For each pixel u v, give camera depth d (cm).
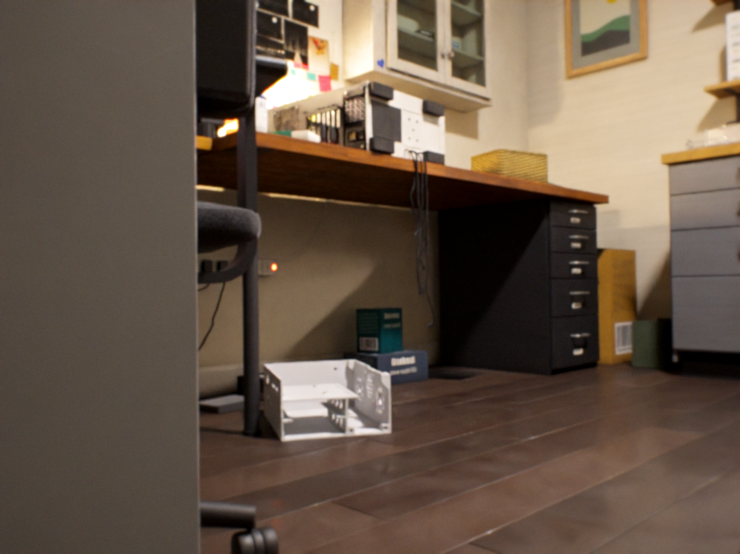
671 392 218.6
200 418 185.8
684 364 255.3
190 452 29.7
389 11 263.7
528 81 367.0
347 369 197.4
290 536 96.6
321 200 262.3
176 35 29.7
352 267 273.0
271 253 245.0
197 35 65.6
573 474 125.9
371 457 140.8
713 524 98.9
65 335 25.9
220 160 179.2
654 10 316.8
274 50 248.0
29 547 24.8
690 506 107.0
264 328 242.0
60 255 25.8
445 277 301.4
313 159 179.6
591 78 340.0
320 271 261.1
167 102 29.3
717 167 241.6
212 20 66.2
